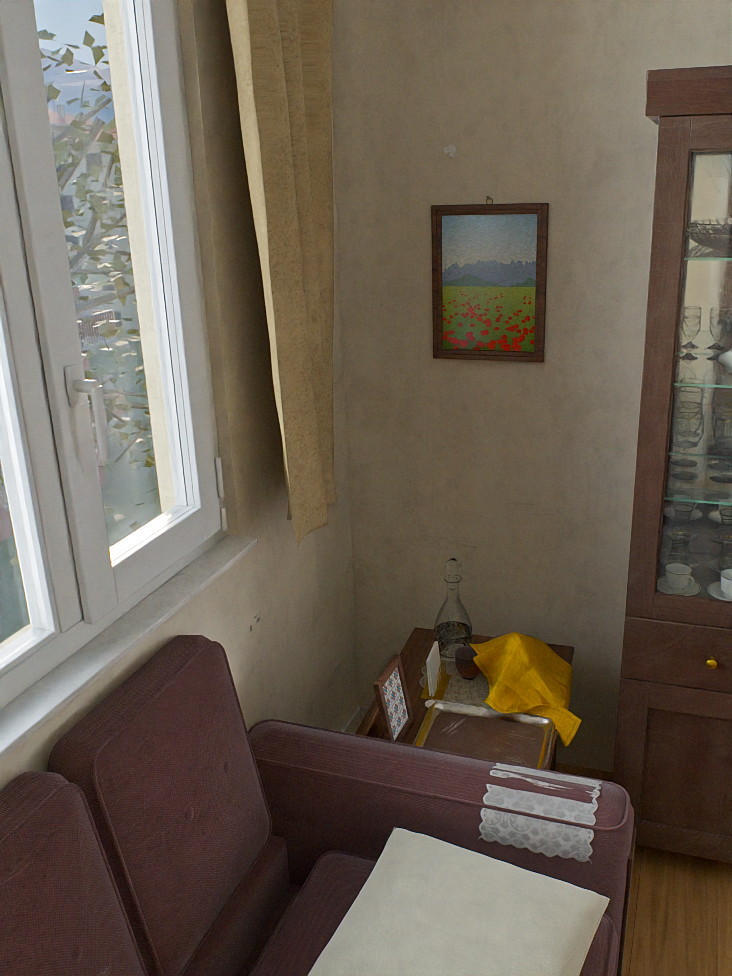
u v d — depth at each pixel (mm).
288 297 1823
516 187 2196
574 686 2605
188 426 1799
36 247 1325
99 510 1528
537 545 2496
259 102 1690
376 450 2572
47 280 1354
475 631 2659
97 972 1297
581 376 2296
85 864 1315
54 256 1364
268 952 1586
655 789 2176
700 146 1670
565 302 2248
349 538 2685
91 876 1326
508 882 1507
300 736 1885
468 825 1706
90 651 1529
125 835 1424
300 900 1698
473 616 2644
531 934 1414
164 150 1617
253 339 1990
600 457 2350
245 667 2094
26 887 1202
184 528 1799
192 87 1693
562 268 2222
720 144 1658
